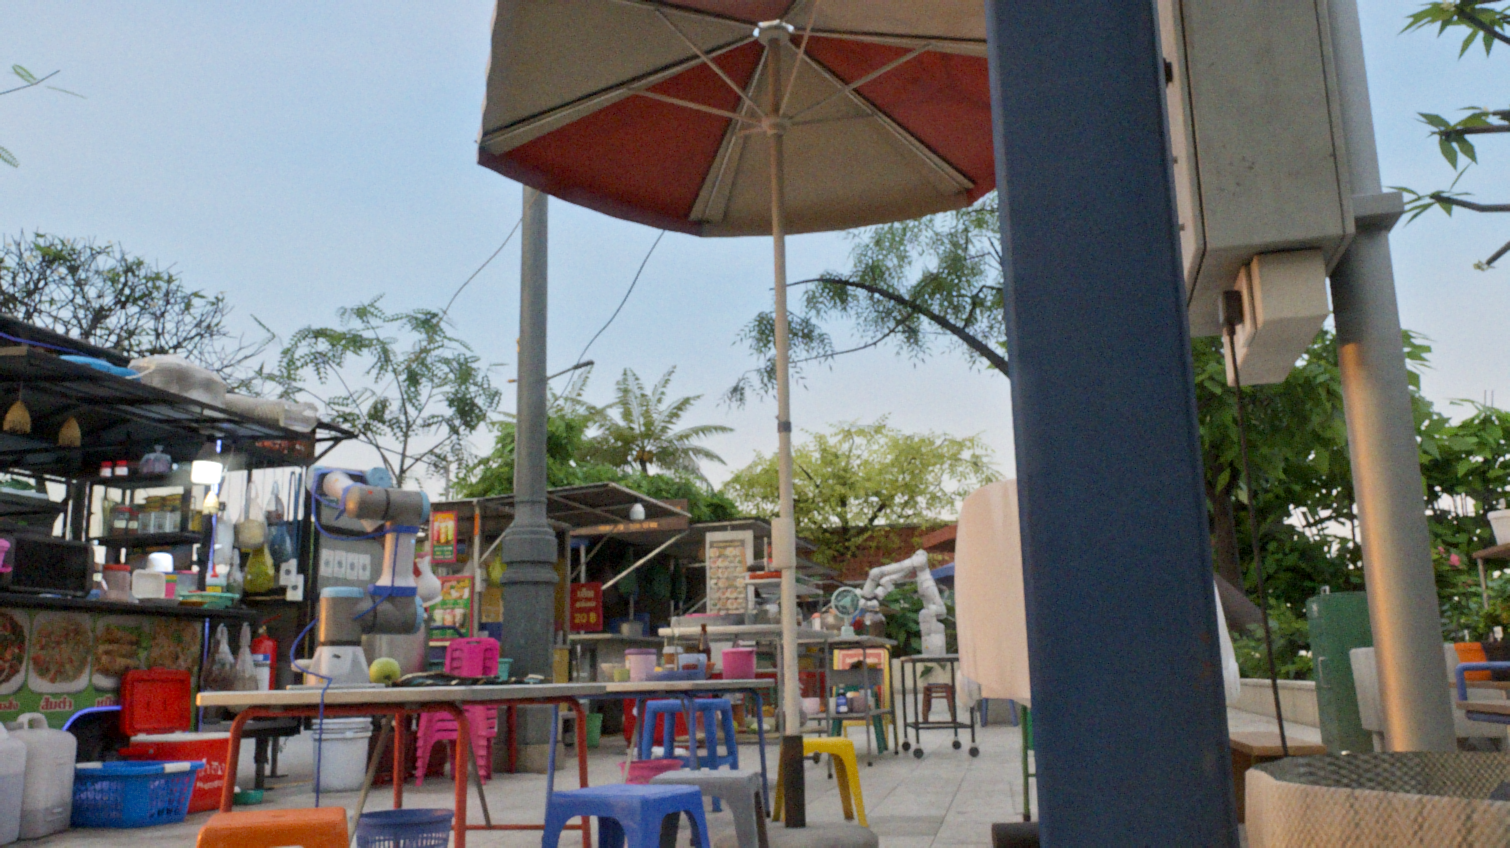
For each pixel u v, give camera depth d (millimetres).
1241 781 4188
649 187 4528
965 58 3813
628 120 4163
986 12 208
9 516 6643
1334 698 6117
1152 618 181
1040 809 181
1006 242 198
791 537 3561
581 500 9255
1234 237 1411
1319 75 1423
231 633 6896
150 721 5529
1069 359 191
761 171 4544
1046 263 195
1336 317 1548
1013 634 2236
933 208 4612
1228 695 2176
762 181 4593
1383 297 1514
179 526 6465
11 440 6874
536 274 8117
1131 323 190
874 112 4235
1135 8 199
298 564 6841
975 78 3886
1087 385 190
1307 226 1393
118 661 5444
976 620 2295
